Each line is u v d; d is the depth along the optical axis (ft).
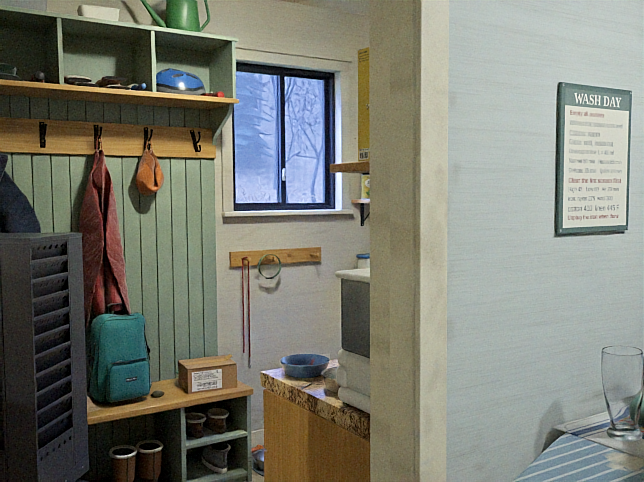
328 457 5.131
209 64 11.338
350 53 12.927
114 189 10.597
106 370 9.825
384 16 3.977
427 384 3.927
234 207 11.996
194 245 11.363
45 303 7.836
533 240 4.418
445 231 3.937
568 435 4.421
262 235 12.126
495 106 4.162
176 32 10.052
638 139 4.965
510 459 4.414
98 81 9.860
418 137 3.809
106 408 9.722
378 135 4.075
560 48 4.451
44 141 9.789
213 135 11.302
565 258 4.601
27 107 9.864
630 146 4.919
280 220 12.307
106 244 9.977
